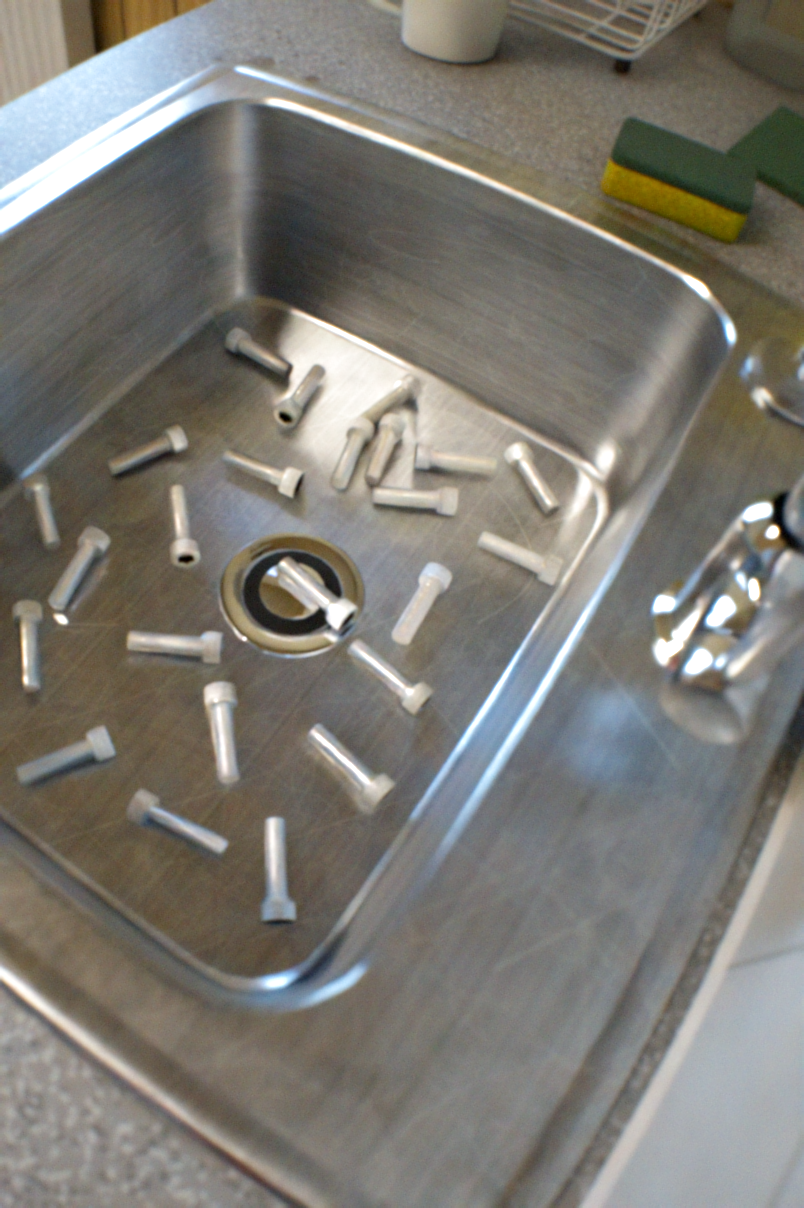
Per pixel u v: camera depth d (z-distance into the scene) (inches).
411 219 21.13
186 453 23.16
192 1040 10.30
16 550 21.55
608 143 20.58
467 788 13.64
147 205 20.74
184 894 17.77
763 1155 6.87
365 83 21.34
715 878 11.38
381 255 22.59
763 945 10.07
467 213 20.02
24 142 19.48
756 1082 7.98
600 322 20.07
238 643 20.55
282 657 20.43
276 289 25.77
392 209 21.23
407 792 19.00
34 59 49.24
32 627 19.96
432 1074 10.18
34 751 19.10
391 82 21.45
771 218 19.54
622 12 23.85
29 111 20.28
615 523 19.58
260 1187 9.54
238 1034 10.36
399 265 22.50
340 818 18.67
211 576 21.38
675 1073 10.05
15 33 48.06
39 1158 9.56
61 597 20.36
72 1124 9.79
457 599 21.34
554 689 12.77
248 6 23.89
